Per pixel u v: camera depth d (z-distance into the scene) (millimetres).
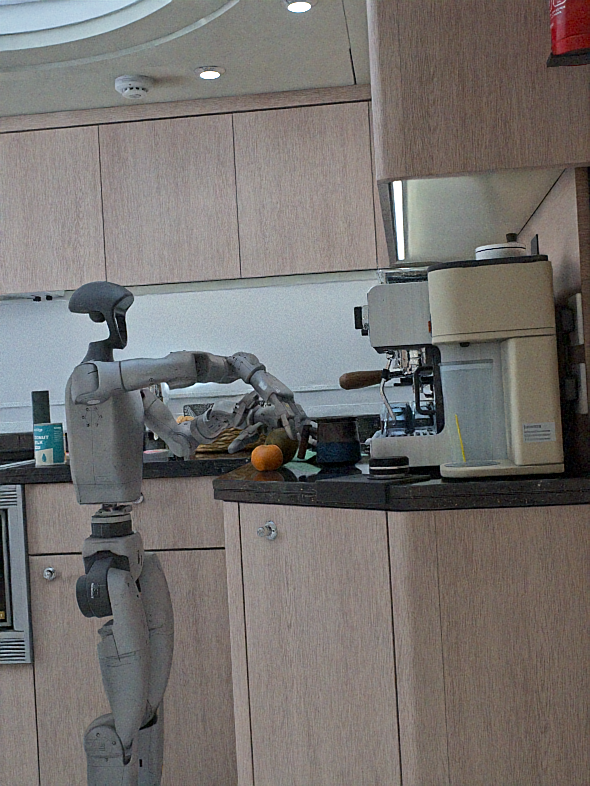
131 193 2857
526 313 1542
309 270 2796
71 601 2510
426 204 1953
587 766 1507
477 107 1578
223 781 2464
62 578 2513
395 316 1736
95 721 2026
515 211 2089
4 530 2531
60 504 2513
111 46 2414
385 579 1569
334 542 1643
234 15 2230
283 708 1742
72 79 2607
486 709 1525
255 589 1783
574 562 1509
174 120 2842
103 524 2111
